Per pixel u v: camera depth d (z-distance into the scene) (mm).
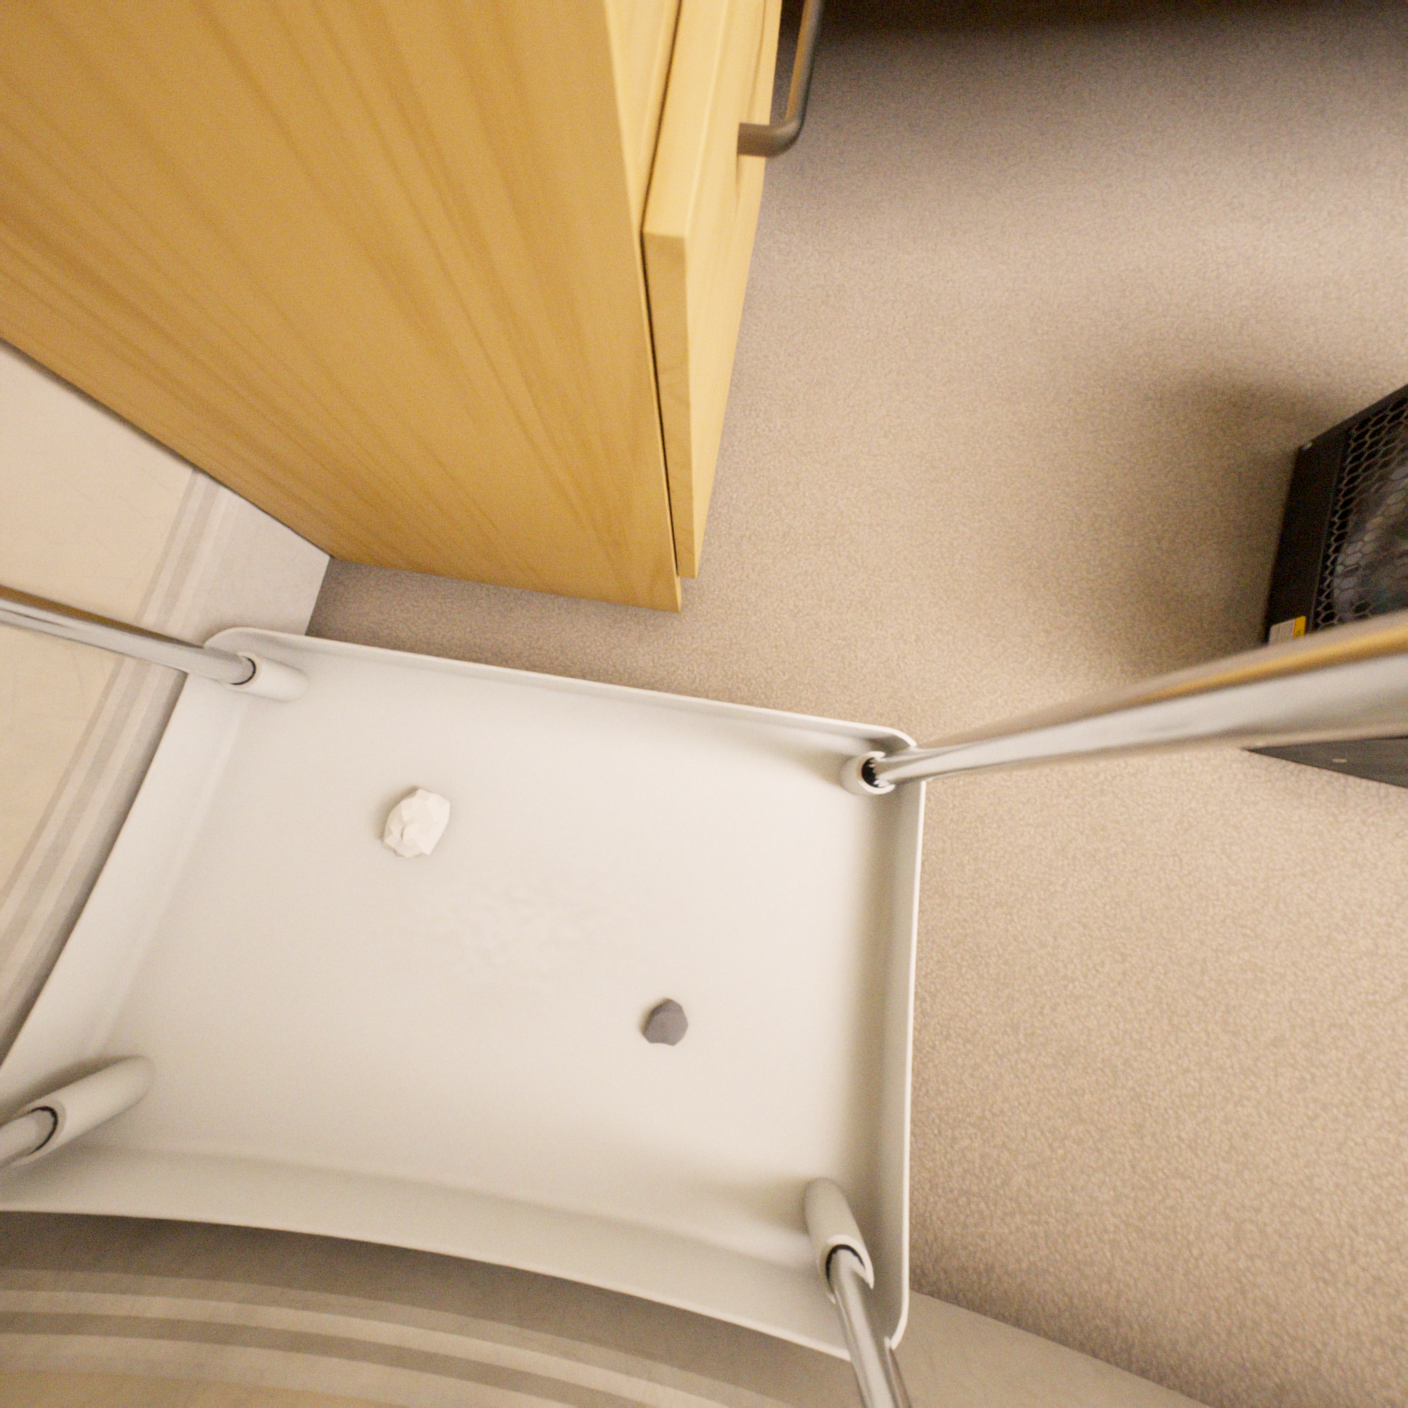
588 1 143
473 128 170
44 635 300
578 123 163
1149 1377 401
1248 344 555
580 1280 322
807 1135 370
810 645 510
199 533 430
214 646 414
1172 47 623
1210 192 589
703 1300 321
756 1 282
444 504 390
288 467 383
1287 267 569
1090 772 478
